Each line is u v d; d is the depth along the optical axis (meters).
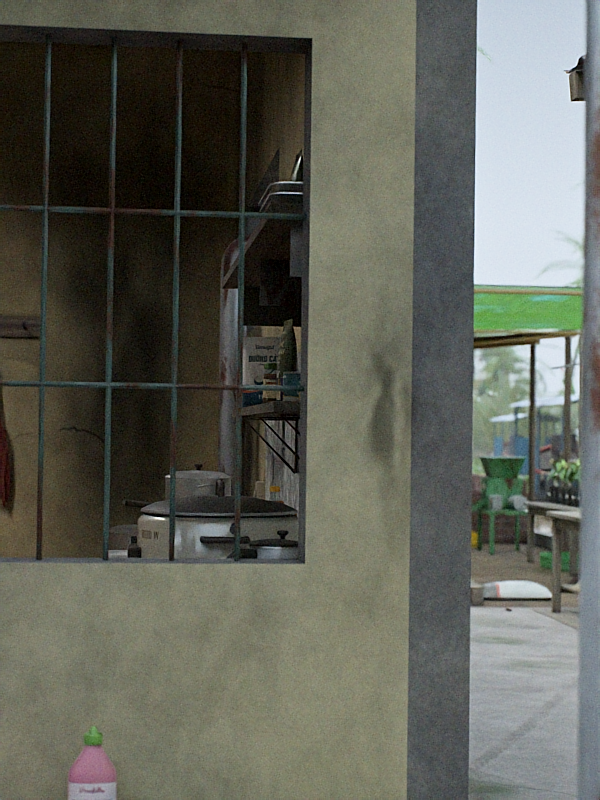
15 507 7.298
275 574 2.824
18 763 2.762
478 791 5.262
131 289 7.385
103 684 2.783
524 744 6.079
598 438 1.762
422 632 2.854
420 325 2.866
